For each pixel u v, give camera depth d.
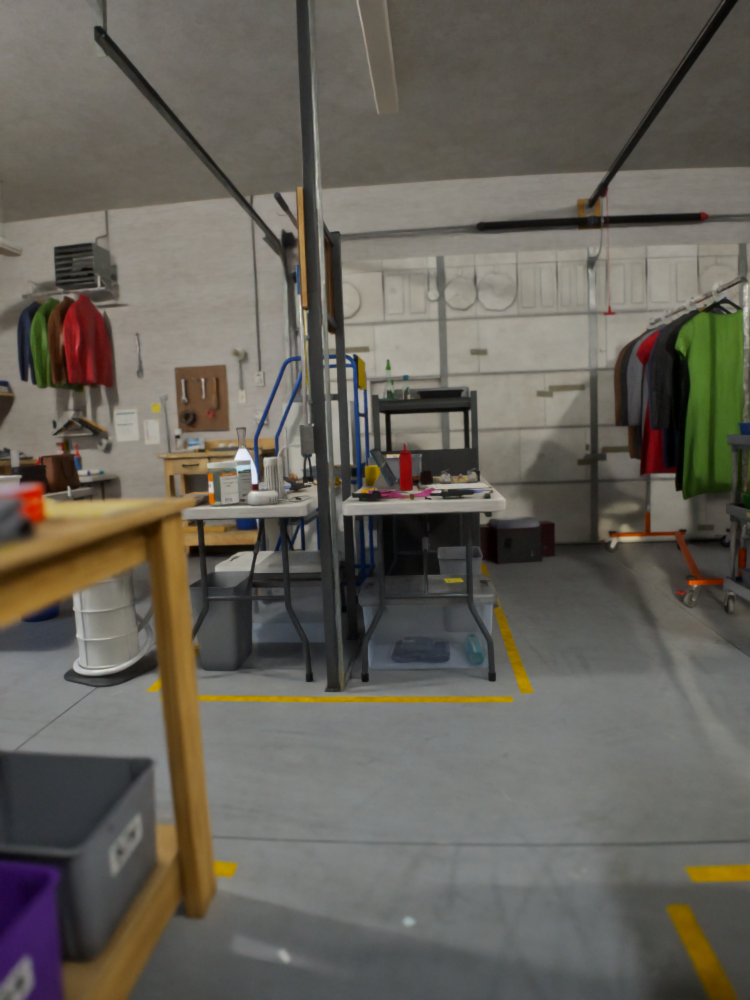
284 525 2.421
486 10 2.792
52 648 2.925
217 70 3.199
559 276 4.812
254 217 4.039
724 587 3.024
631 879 1.271
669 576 3.861
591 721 2.005
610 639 2.775
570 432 4.935
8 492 0.877
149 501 1.177
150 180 4.573
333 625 2.329
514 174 4.765
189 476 5.317
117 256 5.158
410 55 3.148
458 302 4.877
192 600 2.542
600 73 3.343
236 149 4.153
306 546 4.102
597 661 2.522
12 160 4.053
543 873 1.310
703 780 1.622
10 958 0.722
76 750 1.924
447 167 4.603
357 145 4.185
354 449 4.118
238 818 1.555
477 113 3.790
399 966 1.082
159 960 1.104
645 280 4.755
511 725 2.008
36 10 2.595
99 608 2.475
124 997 0.955
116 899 0.991
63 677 2.550
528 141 4.195
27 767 1.182
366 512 2.223
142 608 3.605
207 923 1.198
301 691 2.351
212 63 3.131
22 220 5.189
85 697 2.340
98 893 0.933
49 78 3.140
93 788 1.173
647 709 2.065
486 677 2.415
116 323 5.224
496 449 5.007
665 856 1.335
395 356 4.995
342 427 2.843
